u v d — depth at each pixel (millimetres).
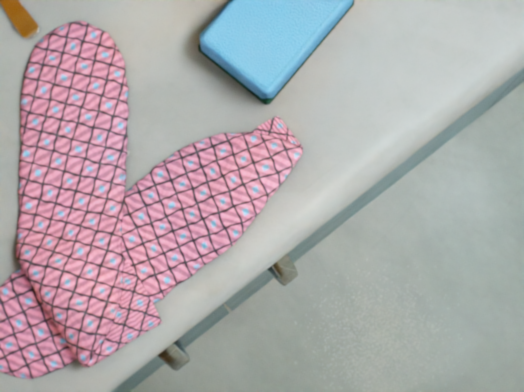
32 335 811
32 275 804
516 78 1405
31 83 831
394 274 1701
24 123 828
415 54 836
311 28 808
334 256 1705
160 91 835
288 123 831
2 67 838
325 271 1703
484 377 1683
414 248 1705
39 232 817
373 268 1703
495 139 1723
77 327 793
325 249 1707
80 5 842
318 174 827
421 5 840
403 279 1700
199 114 832
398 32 838
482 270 1701
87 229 815
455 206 1712
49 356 810
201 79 835
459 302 1696
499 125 1725
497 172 1717
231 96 834
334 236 1709
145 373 1429
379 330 1692
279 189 826
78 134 827
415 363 1686
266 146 813
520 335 1689
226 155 819
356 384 1684
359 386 1684
